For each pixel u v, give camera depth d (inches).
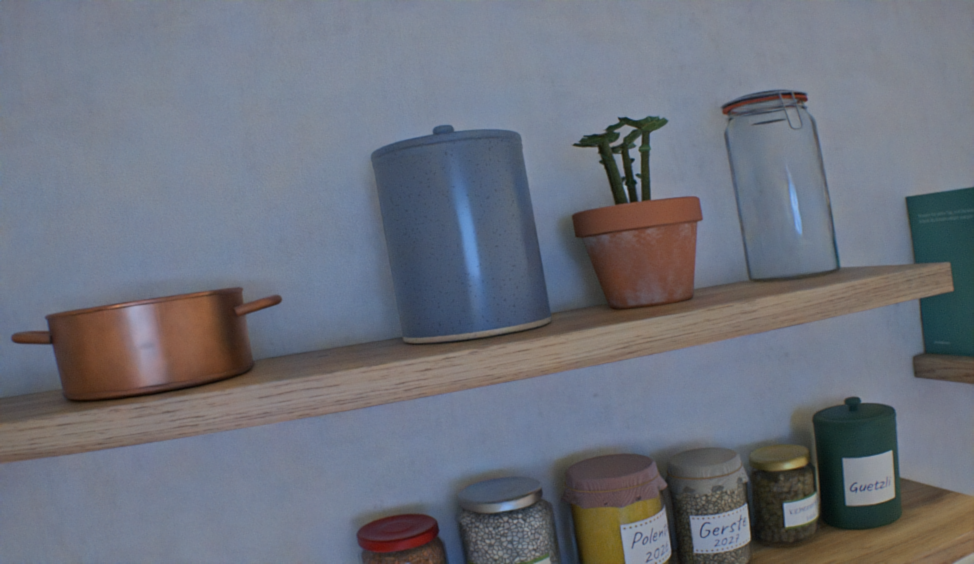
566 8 33.82
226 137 29.59
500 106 32.87
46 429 19.76
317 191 30.63
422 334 26.70
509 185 26.67
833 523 34.01
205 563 29.08
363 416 31.07
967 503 32.97
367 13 31.23
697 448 35.49
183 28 29.05
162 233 28.86
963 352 36.99
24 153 27.22
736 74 36.37
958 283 36.70
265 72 30.03
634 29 34.79
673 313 25.51
